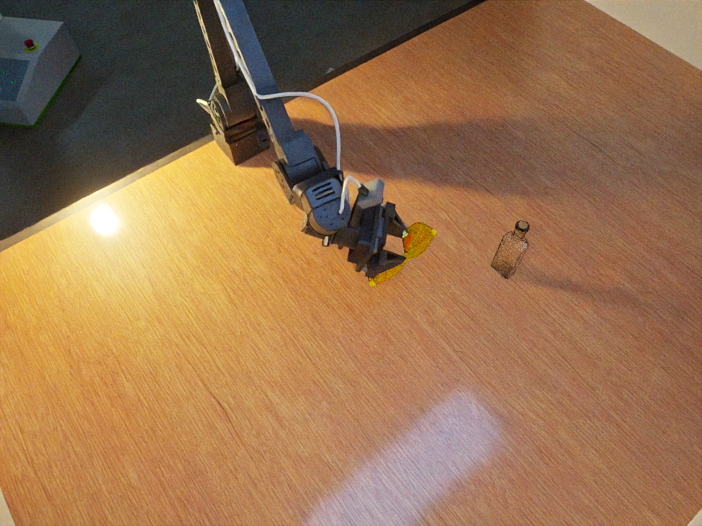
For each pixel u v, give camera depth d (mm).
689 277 1055
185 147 1243
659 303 1024
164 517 828
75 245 1095
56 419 907
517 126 1274
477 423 904
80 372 952
